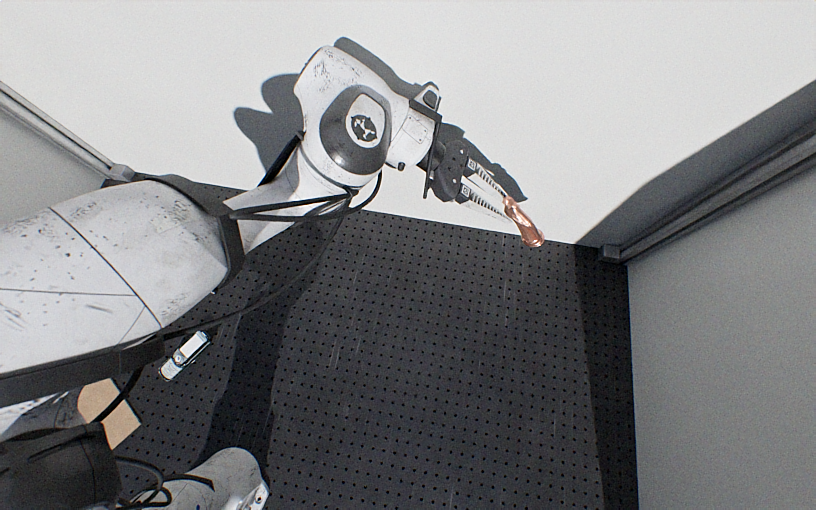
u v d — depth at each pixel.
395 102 0.433
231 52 0.531
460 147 0.526
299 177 0.408
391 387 0.793
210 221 0.264
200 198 0.262
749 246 0.559
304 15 0.452
